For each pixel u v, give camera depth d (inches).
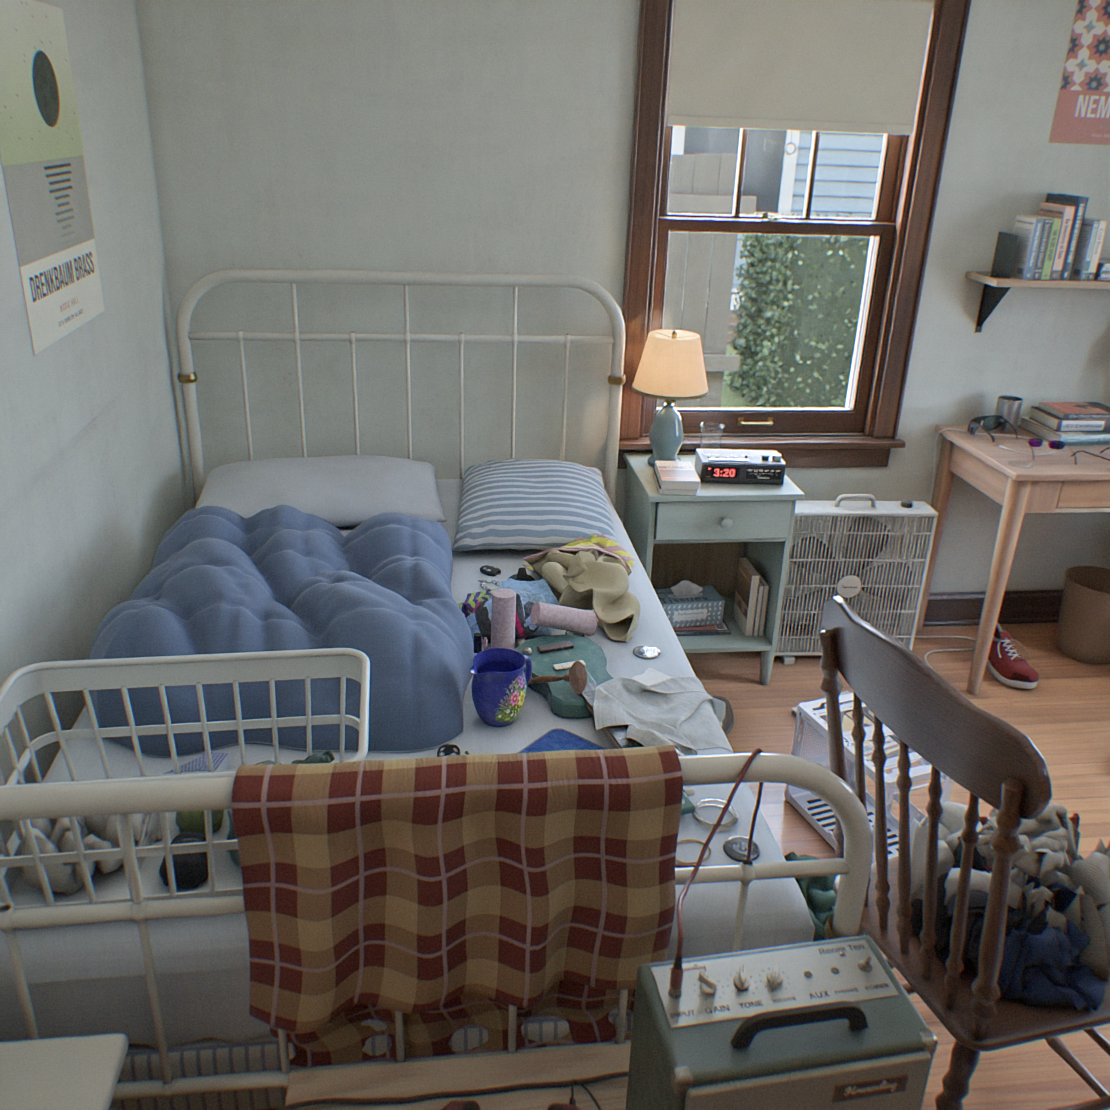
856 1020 43.30
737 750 113.51
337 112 109.05
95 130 89.33
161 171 109.07
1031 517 140.11
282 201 111.81
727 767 50.37
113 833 55.75
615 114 112.76
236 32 104.90
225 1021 54.90
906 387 130.11
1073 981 59.80
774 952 47.42
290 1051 56.40
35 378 74.58
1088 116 119.55
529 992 52.65
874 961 47.13
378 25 106.33
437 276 113.25
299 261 114.50
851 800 52.17
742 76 113.05
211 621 70.21
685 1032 43.14
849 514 125.00
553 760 49.24
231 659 61.50
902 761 55.76
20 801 45.96
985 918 52.24
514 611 80.52
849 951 47.65
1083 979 59.82
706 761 50.43
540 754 49.63
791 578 127.91
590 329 121.85
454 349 120.67
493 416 124.51
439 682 69.95
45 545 75.94
